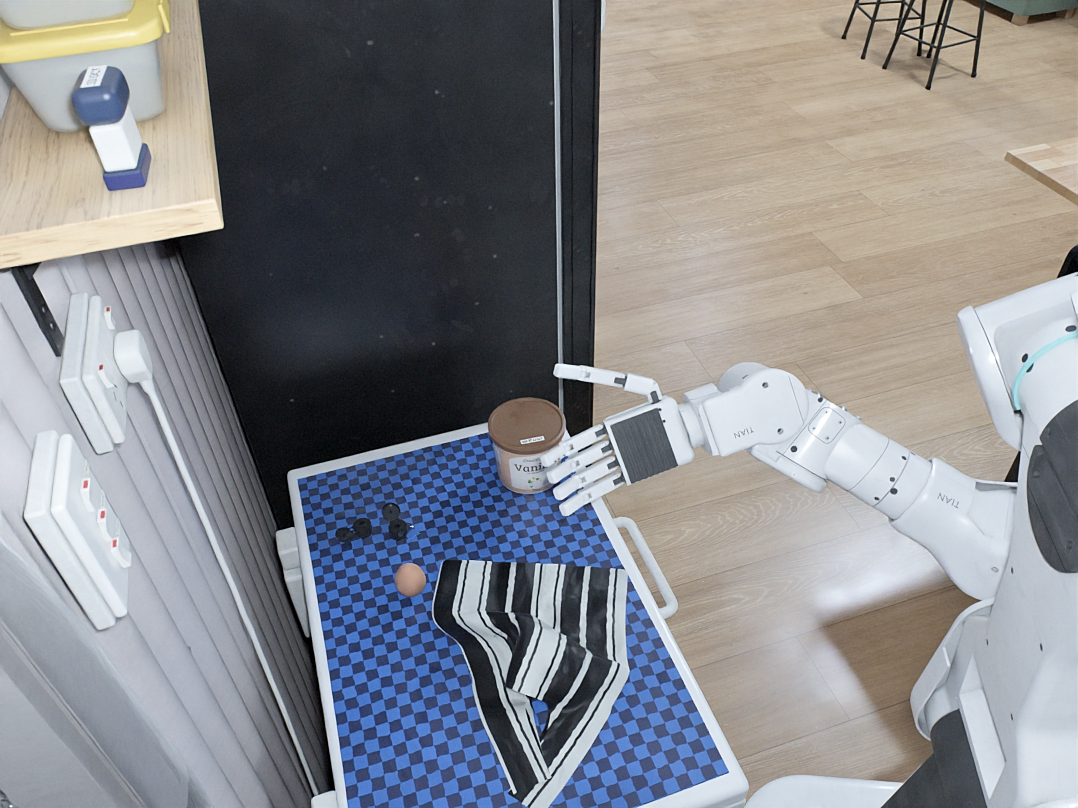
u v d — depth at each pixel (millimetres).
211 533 896
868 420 2624
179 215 550
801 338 2929
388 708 1065
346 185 1232
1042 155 1927
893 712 1929
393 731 1042
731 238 3410
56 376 674
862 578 2198
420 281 1373
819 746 1877
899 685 1977
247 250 1248
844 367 2810
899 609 2127
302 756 1192
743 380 932
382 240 1306
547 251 1413
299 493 1336
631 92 4486
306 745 1551
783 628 2097
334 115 1163
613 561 1220
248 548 1411
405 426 1560
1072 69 4531
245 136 1144
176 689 826
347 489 1338
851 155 3896
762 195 3654
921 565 2222
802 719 1924
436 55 1155
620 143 4055
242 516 1457
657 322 3020
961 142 3957
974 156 3853
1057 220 3435
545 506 1300
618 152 3988
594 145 1316
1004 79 4463
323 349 1398
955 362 2812
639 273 3249
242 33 1064
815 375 2785
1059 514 616
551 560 1224
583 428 1710
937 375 2767
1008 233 3375
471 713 1056
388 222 1290
